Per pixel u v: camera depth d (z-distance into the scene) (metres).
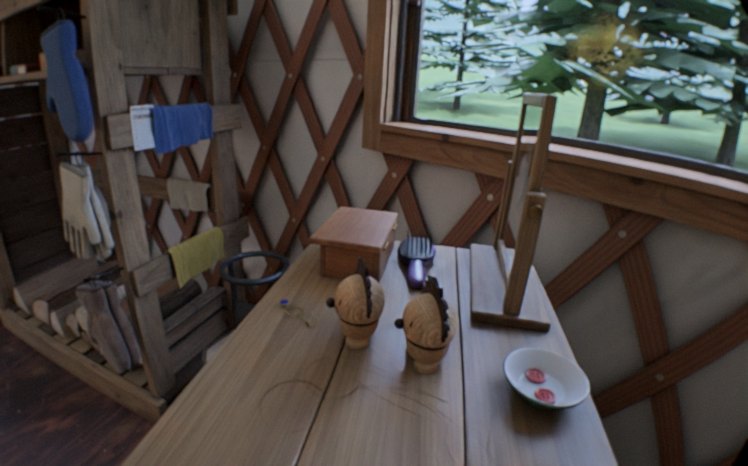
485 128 0.904
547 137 0.402
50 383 1.330
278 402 0.340
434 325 0.362
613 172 0.651
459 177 0.990
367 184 1.219
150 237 2.042
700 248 0.627
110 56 0.857
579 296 0.828
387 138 1.040
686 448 0.679
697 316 0.646
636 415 0.765
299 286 0.539
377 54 0.999
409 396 0.355
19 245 1.632
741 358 0.584
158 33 1.010
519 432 0.317
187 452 0.283
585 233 0.792
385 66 0.998
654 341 0.695
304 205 1.383
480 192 0.958
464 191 0.989
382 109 1.037
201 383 0.355
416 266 0.576
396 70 1.021
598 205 0.760
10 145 1.518
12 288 1.592
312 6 1.124
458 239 0.994
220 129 1.250
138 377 1.286
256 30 1.296
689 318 0.658
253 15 1.277
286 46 1.244
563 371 0.369
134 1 0.915
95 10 0.791
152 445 0.284
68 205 0.860
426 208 1.087
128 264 1.021
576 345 0.853
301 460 0.285
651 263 0.701
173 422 0.309
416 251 0.612
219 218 1.383
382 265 0.566
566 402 0.329
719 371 0.620
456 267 0.629
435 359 0.381
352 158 1.232
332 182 1.280
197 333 1.446
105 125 0.879
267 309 0.481
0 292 1.533
